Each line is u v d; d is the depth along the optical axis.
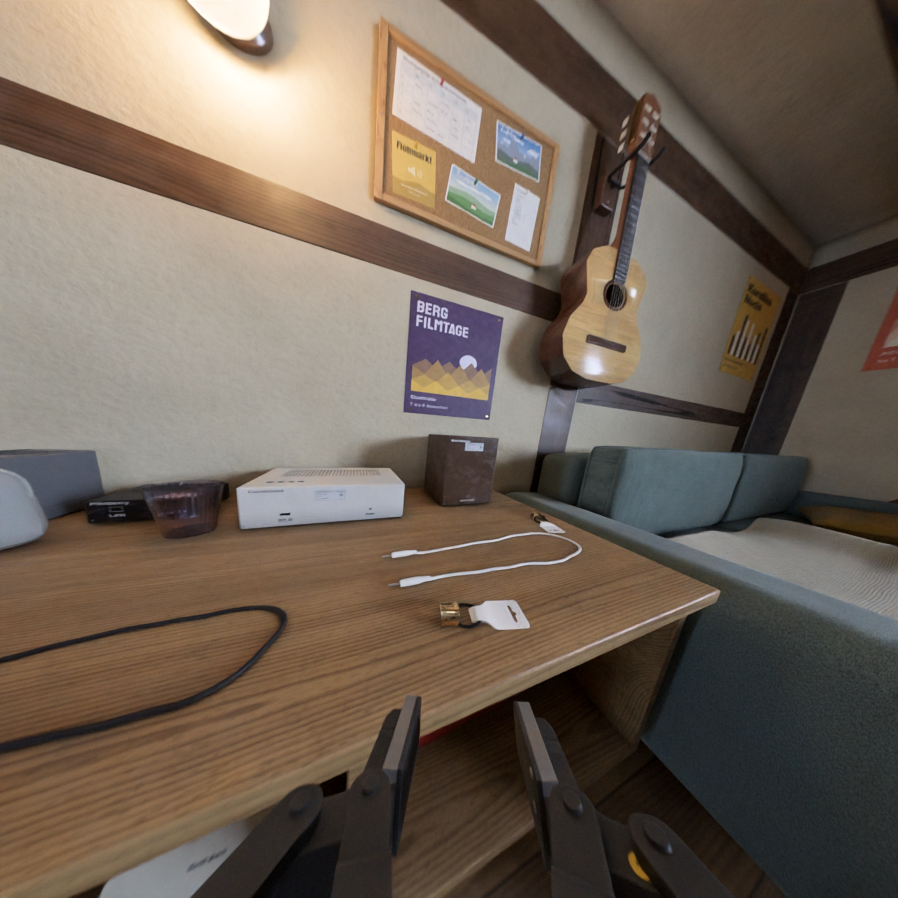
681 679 0.376
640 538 0.486
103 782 0.112
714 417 1.333
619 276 0.697
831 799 0.258
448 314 0.663
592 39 0.639
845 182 1.001
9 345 0.405
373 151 0.524
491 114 0.584
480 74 0.564
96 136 0.389
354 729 0.138
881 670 0.239
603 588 0.286
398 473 0.717
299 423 0.590
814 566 0.600
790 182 1.013
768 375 1.459
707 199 0.929
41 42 0.354
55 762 0.118
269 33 0.423
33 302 0.404
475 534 0.421
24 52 0.351
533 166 0.649
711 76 0.739
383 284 0.589
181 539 0.342
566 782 0.074
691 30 0.660
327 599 0.241
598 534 0.524
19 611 0.204
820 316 1.306
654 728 0.407
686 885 0.051
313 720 0.141
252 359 0.528
